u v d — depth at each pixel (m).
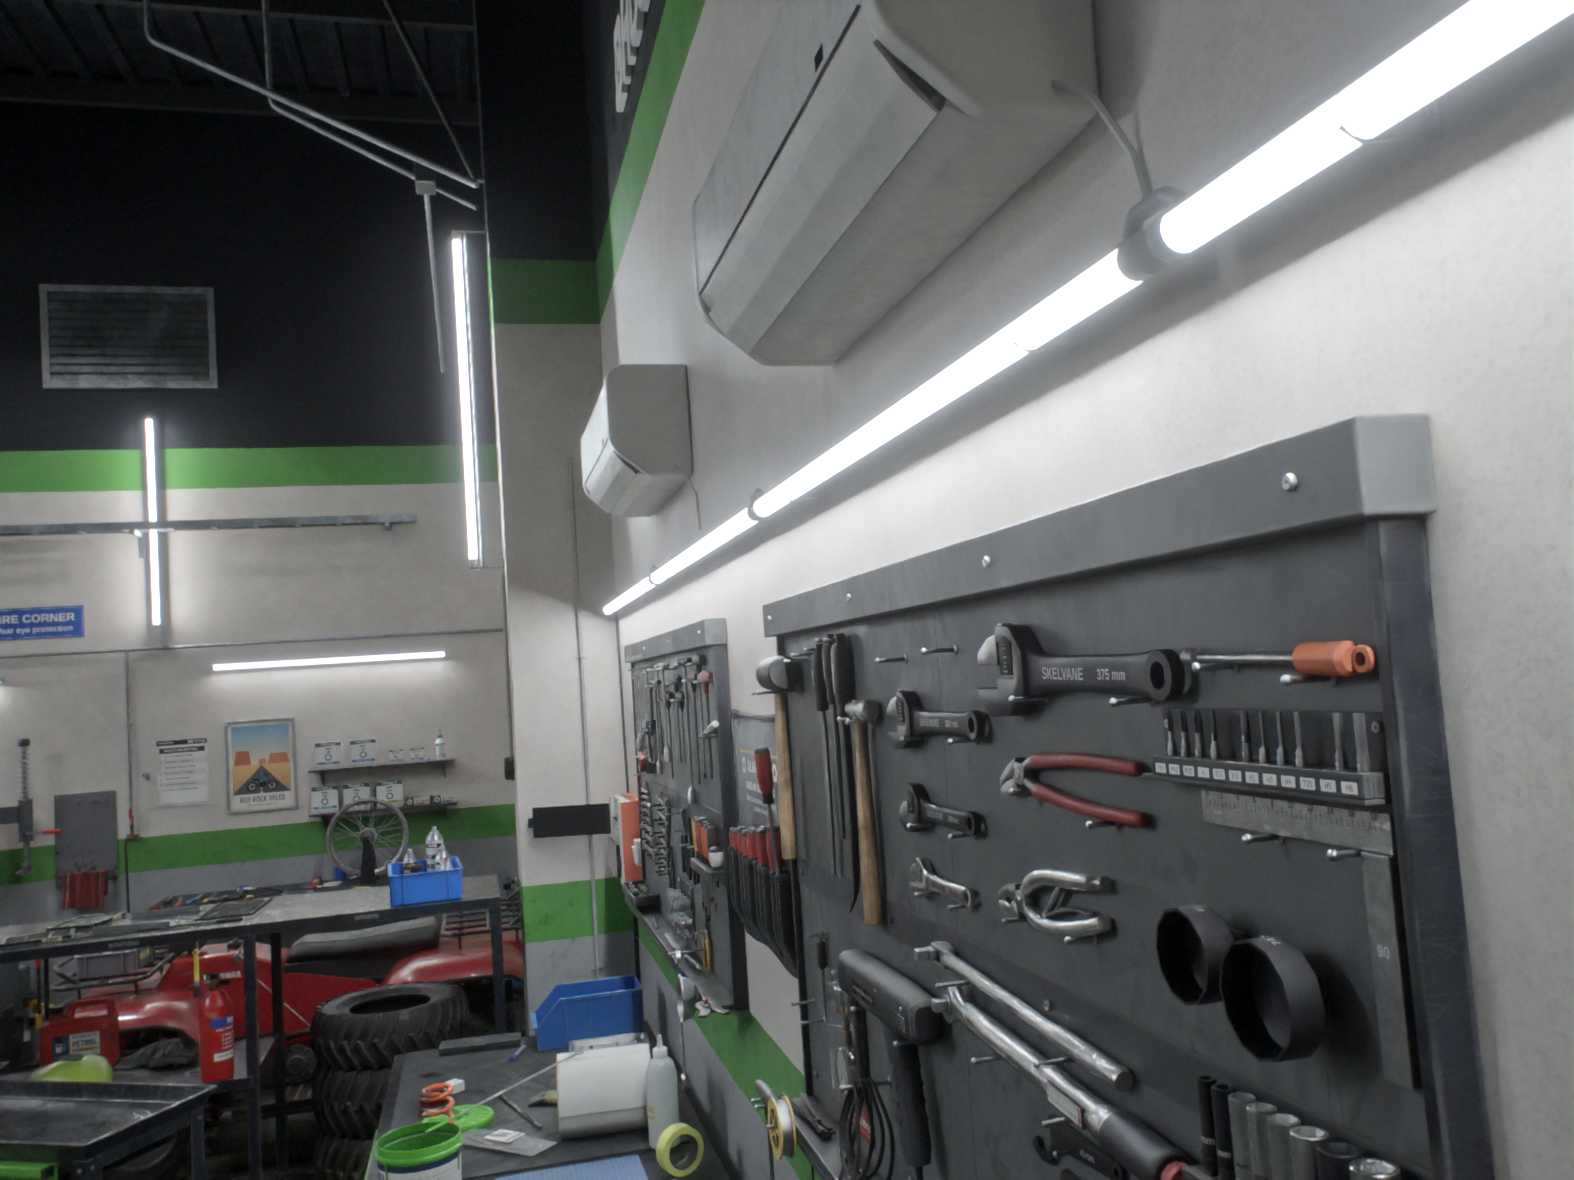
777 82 1.367
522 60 5.099
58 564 7.997
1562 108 0.654
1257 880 0.899
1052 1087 1.161
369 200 8.633
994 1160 1.401
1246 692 0.900
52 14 7.230
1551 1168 0.694
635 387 3.144
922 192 1.258
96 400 8.125
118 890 7.934
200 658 8.150
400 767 8.390
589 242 5.106
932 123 1.128
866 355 1.772
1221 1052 0.955
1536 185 0.670
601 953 4.897
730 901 2.810
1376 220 0.784
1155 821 1.030
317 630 8.333
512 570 4.929
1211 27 0.943
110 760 7.980
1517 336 0.686
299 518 8.170
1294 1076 0.870
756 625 2.546
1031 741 1.252
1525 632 0.689
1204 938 0.888
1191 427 0.991
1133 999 1.080
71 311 8.123
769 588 2.418
